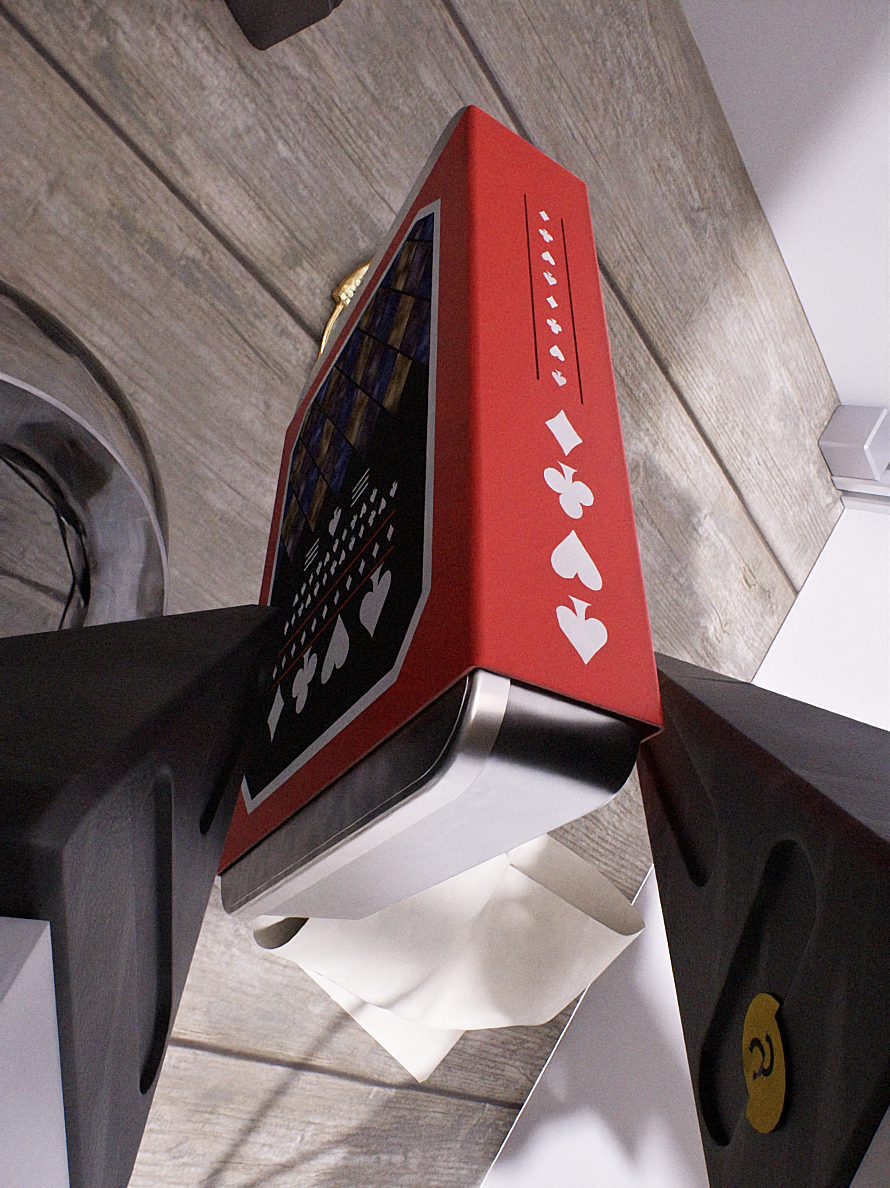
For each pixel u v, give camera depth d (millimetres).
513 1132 417
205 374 227
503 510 74
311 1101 322
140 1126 55
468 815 75
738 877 59
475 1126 398
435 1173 386
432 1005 328
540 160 114
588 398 92
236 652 71
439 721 68
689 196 335
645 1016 408
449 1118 383
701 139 331
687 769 73
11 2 180
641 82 303
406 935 292
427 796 68
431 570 76
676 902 70
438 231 106
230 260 224
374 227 249
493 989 335
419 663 73
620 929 354
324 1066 322
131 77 199
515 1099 414
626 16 291
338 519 109
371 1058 338
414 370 98
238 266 226
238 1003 287
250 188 223
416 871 91
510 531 73
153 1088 57
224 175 218
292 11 195
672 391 358
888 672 423
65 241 198
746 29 301
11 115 185
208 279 222
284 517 140
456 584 71
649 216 323
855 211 342
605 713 71
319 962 280
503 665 65
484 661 64
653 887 438
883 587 447
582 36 281
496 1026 339
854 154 320
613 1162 384
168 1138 282
